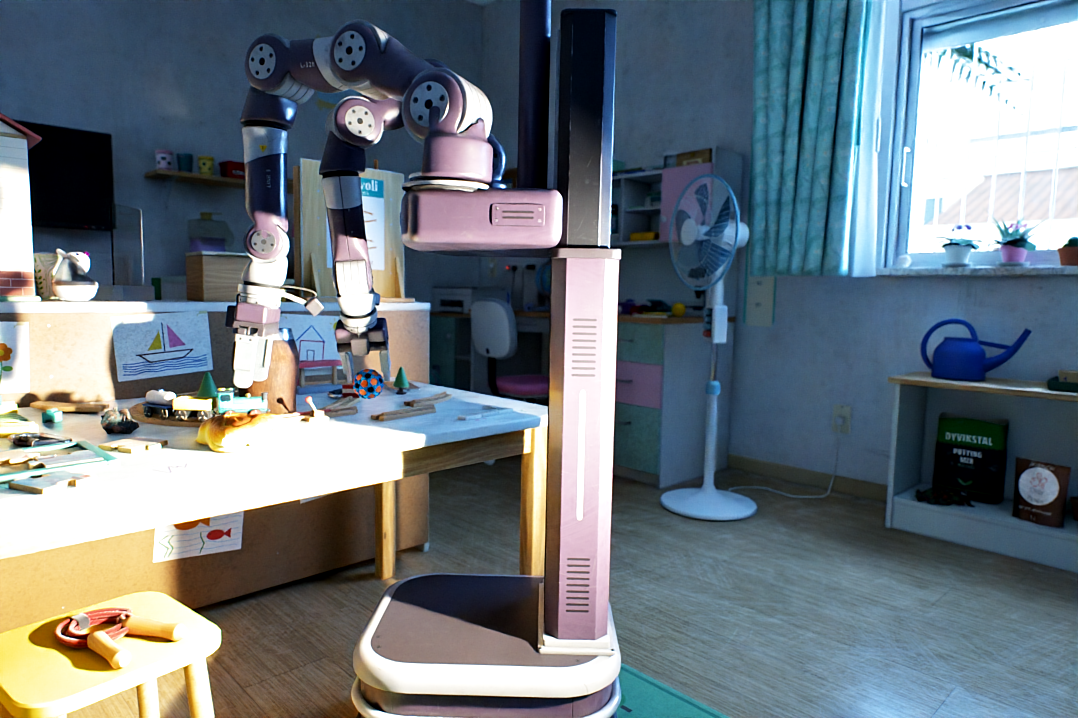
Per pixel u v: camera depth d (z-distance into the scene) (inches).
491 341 129.35
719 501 106.98
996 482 97.14
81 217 118.38
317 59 40.51
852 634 68.98
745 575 82.96
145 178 128.90
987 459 97.49
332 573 81.10
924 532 98.06
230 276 71.61
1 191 56.47
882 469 114.29
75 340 60.05
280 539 74.60
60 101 118.90
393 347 82.40
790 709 56.26
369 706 43.92
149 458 41.43
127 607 45.07
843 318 117.49
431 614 50.00
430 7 168.37
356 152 48.66
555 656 44.59
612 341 43.88
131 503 38.77
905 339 110.67
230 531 70.78
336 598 74.60
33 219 113.78
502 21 174.23
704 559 87.70
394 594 53.14
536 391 129.24
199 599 69.21
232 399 51.22
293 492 45.41
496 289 166.58
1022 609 75.36
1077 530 87.51
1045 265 98.26
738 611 73.48
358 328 51.78
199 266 70.69
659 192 139.23
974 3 103.78
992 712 56.43
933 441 106.92
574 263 42.84
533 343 164.79
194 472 39.03
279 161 43.72
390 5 160.87
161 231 131.53
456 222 38.96
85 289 61.80
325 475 46.90
